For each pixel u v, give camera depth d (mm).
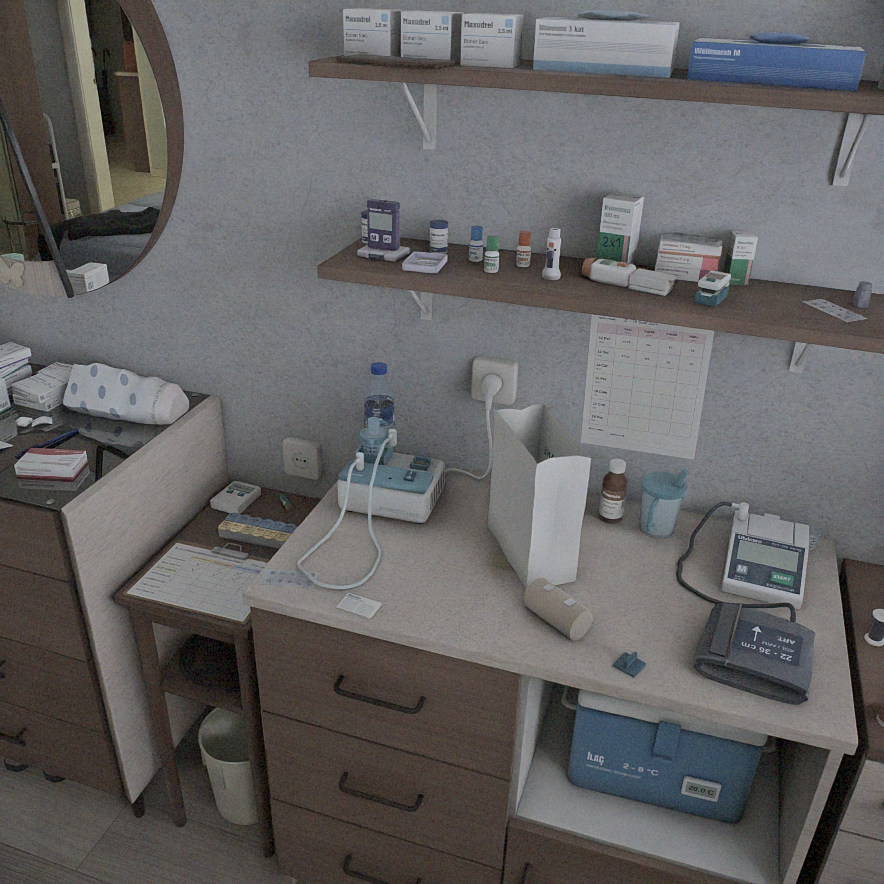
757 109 1288
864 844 1252
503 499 1447
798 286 1369
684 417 1549
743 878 1350
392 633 1302
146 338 1861
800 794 1317
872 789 1203
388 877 1610
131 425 1727
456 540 1509
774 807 1469
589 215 1441
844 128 1263
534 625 1317
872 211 1301
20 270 1857
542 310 1544
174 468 1733
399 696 1375
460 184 1487
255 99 1535
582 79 1149
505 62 1227
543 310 1543
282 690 1460
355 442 1808
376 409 1645
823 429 1477
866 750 1178
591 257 1472
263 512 1823
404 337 1658
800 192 1321
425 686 1346
